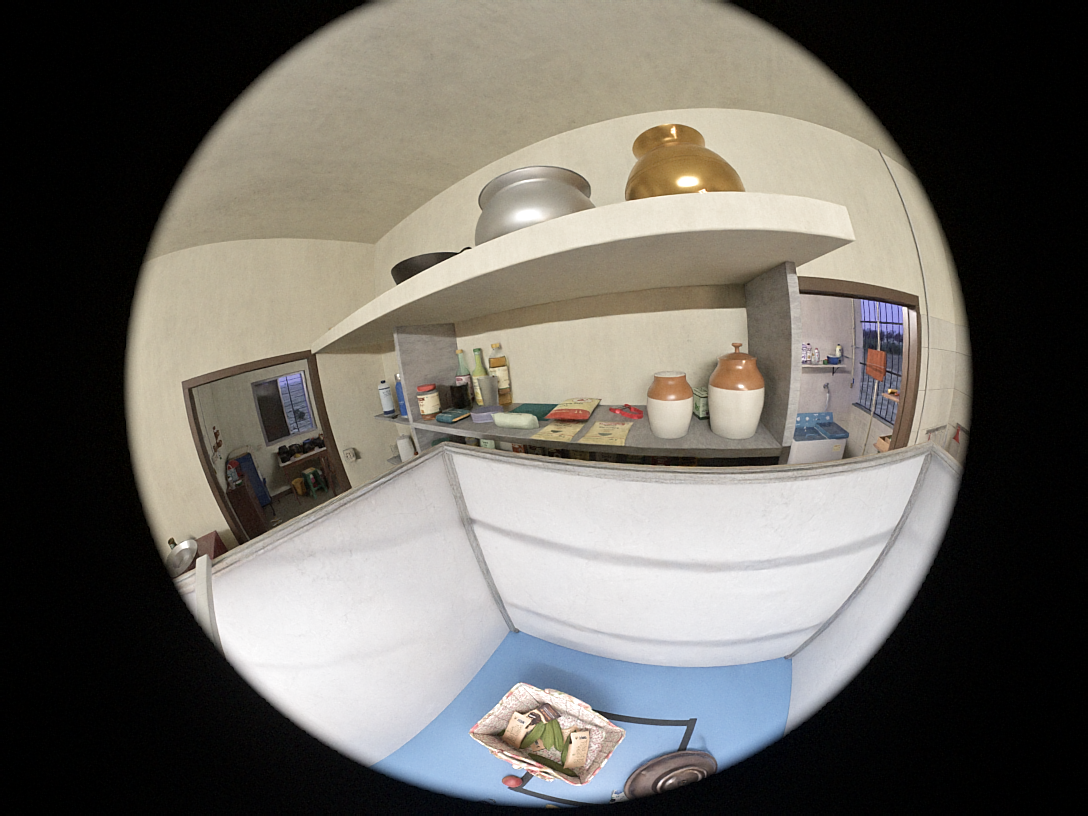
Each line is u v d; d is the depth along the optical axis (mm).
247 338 742
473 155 854
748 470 310
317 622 199
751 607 329
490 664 585
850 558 190
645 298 826
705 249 358
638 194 462
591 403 880
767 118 347
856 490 203
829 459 1477
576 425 761
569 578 538
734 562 344
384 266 1467
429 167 860
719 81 288
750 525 323
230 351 638
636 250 385
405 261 706
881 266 292
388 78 262
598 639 573
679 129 365
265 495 1980
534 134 765
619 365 924
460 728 247
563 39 245
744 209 235
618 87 465
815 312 1700
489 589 701
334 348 1193
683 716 223
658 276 600
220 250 423
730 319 706
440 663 422
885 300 335
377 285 1546
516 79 427
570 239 364
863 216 273
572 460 455
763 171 478
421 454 534
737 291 672
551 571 559
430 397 992
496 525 600
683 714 233
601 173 764
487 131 702
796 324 365
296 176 472
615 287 752
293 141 283
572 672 544
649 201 296
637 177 444
